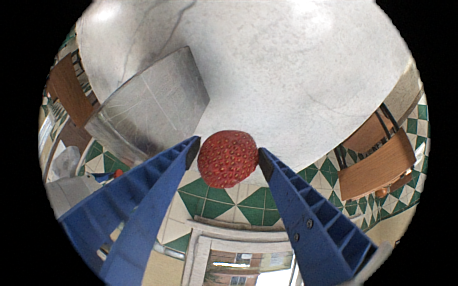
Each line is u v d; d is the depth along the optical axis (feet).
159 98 0.285
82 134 1.528
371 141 1.624
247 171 0.240
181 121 0.386
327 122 0.556
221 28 0.315
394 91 1.263
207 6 0.244
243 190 1.908
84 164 1.216
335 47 0.261
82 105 0.874
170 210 1.465
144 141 0.243
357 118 0.464
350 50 0.237
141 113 0.232
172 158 0.191
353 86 0.346
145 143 0.246
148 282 0.528
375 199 2.124
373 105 0.356
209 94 0.570
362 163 1.031
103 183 1.262
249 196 1.864
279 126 0.662
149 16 0.243
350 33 0.183
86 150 1.356
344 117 0.493
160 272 0.768
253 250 1.348
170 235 1.233
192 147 0.226
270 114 0.607
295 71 0.399
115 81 0.524
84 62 0.315
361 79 0.301
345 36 0.205
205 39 0.354
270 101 0.544
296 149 0.807
